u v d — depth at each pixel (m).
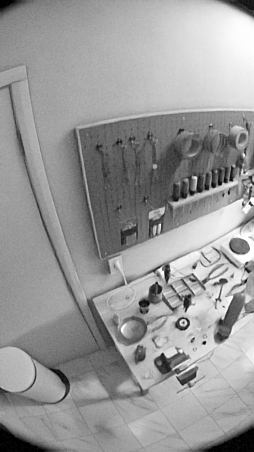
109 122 0.717
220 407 1.183
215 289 1.205
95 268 1.124
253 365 1.435
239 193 1.326
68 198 0.842
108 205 0.914
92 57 0.578
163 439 1.019
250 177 1.297
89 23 0.491
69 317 1.273
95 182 0.828
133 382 1.513
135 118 0.752
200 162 1.015
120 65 0.633
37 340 1.281
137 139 0.805
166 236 1.241
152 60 0.662
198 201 1.110
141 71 0.675
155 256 1.298
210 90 0.837
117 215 0.964
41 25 0.432
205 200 1.132
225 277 1.261
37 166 0.702
